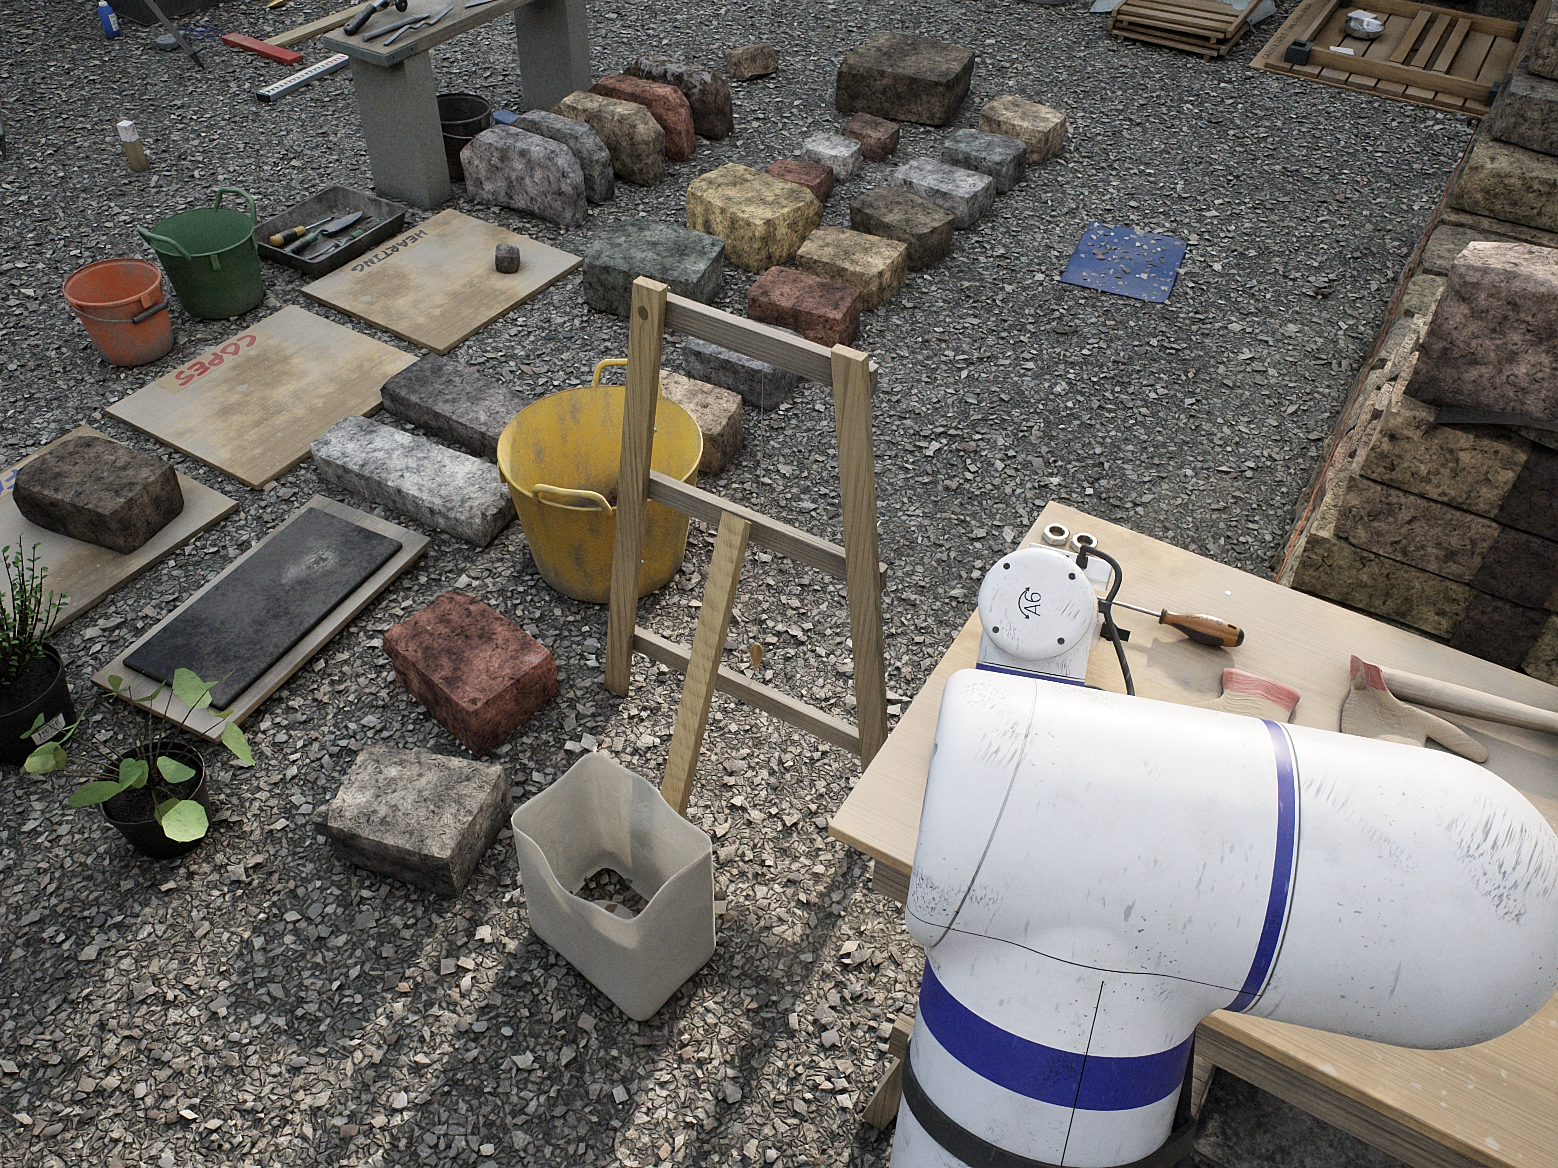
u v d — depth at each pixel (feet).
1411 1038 1.756
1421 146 13.842
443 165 11.991
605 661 7.851
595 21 15.817
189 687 6.521
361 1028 6.069
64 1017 6.079
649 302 5.564
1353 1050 3.594
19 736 6.956
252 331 10.347
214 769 7.177
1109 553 5.119
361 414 9.572
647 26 15.742
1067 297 11.280
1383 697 4.465
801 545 6.100
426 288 10.926
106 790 6.061
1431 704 4.488
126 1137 5.667
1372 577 6.475
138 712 7.464
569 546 7.794
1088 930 1.754
